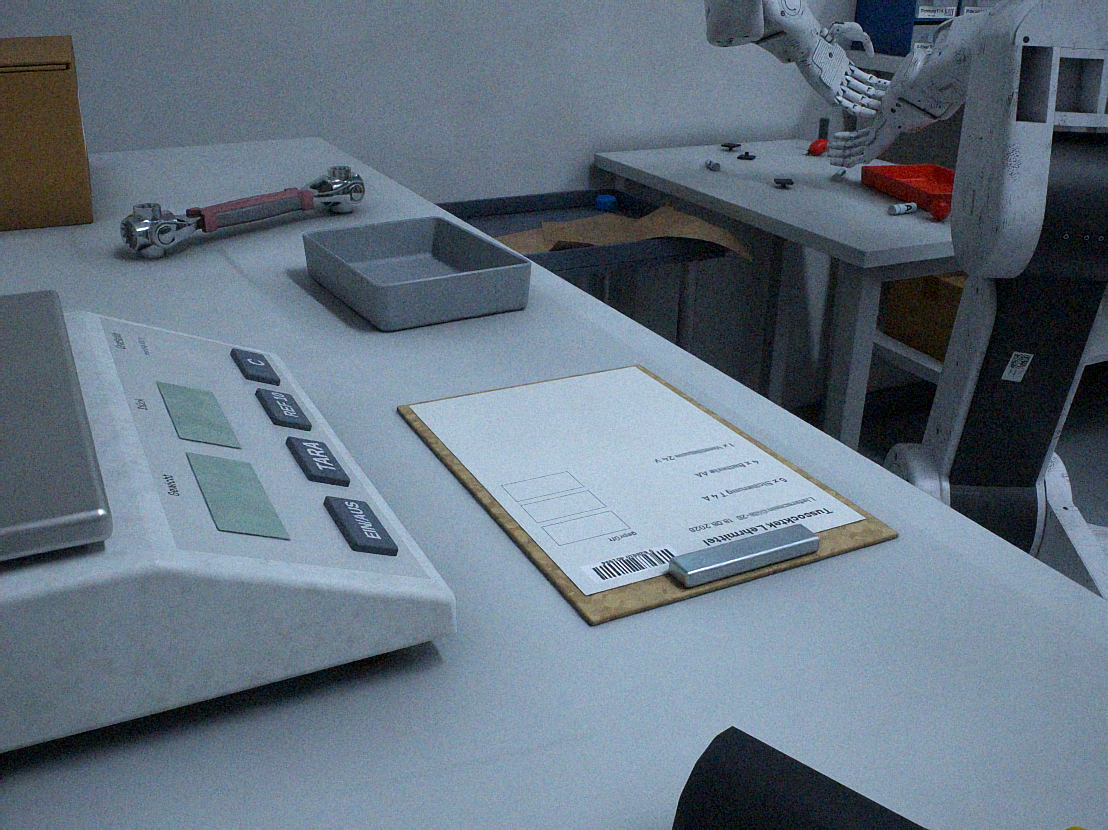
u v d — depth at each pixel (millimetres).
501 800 332
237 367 546
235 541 358
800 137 2282
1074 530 1232
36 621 315
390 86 1846
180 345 546
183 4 1649
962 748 356
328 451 465
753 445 563
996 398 1211
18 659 317
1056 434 1248
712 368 673
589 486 518
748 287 2372
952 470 1281
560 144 2034
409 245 875
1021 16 1015
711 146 2144
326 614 361
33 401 396
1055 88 1012
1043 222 1041
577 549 465
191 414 455
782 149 2131
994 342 1168
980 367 1197
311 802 330
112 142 1678
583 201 1957
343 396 623
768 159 2028
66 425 377
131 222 860
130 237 879
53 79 927
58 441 365
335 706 372
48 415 385
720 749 283
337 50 1782
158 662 339
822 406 2536
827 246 1499
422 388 635
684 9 2043
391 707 372
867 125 2242
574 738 359
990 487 1288
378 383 641
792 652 405
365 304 733
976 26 1427
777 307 2315
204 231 911
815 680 389
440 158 1937
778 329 2338
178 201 1072
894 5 2121
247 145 1362
